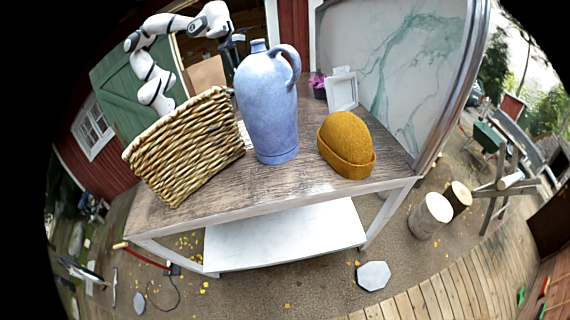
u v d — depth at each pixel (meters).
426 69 0.295
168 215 0.390
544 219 0.777
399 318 0.892
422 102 0.375
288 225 1.041
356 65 0.646
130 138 0.865
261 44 0.227
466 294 0.901
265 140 0.400
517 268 0.883
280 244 0.971
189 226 0.417
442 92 0.287
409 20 0.220
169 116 0.243
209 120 0.343
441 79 0.267
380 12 0.288
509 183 0.767
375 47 0.446
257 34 2.455
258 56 0.238
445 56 0.209
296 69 0.256
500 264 0.972
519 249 1.003
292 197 0.420
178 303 0.883
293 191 0.431
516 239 1.087
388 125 0.596
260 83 0.268
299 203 0.463
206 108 0.318
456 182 1.131
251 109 0.317
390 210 0.668
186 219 0.384
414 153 0.474
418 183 1.446
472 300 0.858
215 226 1.031
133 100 0.645
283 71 0.274
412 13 0.188
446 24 0.131
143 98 0.322
